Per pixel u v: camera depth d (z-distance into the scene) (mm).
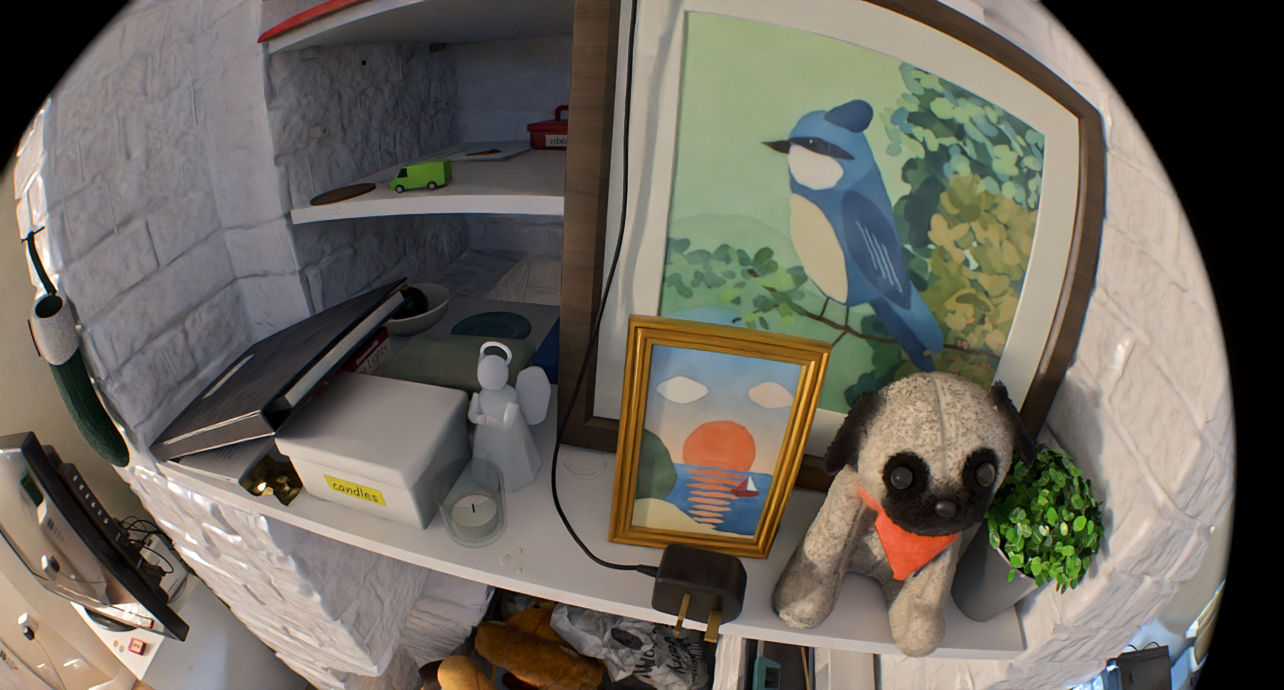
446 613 955
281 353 419
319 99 401
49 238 209
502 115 707
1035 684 309
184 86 285
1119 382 199
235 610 802
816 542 310
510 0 299
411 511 365
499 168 498
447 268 839
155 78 232
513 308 664
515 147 649
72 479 515
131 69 183
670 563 311
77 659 1053
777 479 324
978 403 222
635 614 345
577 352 394
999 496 271
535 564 362
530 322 633
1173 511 137
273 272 490
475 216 863
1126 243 158
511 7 332
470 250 907
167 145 312
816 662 625
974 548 301
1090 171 162
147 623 781
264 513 406
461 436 412
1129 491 181
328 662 774
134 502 1434
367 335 408
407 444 348
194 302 444
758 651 643
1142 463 171
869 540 305
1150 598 184
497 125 723
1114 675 468
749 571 357
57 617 959
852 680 553
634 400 308
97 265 285
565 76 636
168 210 358
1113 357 206
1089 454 238
